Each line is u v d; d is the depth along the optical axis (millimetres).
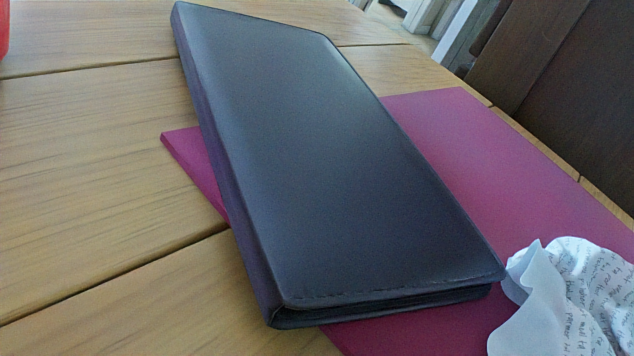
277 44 277
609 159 459
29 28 223
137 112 208
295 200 168
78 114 188
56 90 194
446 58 1372
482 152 338
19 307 114
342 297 144
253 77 230
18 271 122
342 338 152
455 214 210
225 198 173
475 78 532
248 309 151
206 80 213
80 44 232
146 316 132
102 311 126
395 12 4229
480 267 187
